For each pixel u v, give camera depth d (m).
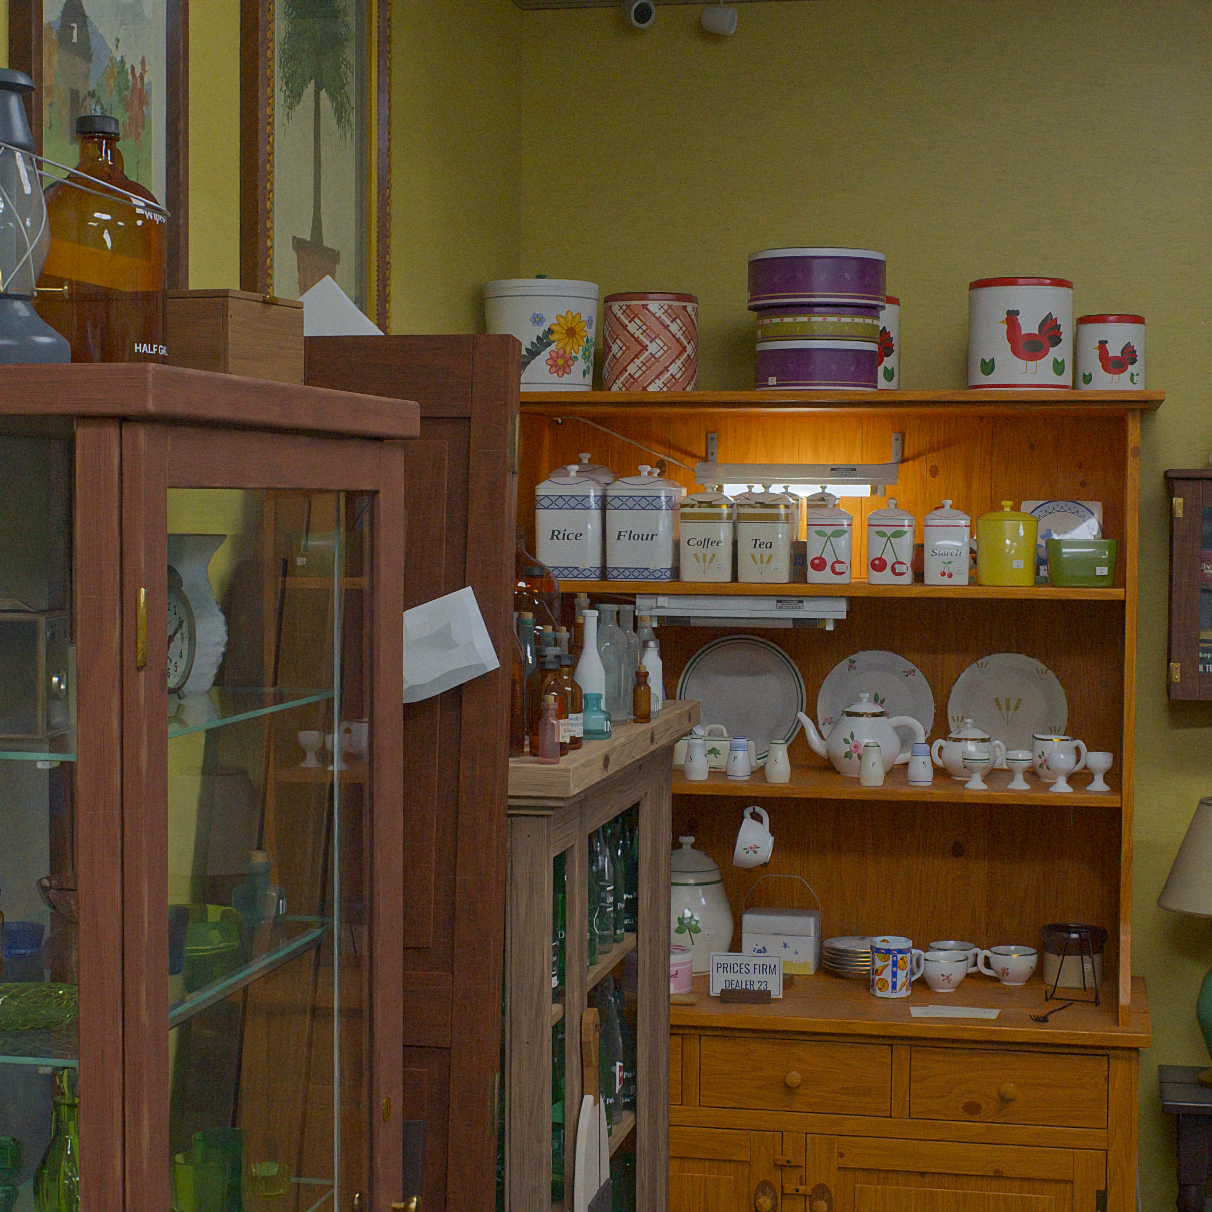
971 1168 4.115
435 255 4.099
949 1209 4.128
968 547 4.194
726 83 4.610
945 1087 4.118
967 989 4.383
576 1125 3.398
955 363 4.545
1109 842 4.500
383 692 2.419
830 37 4.566
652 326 4.315
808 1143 4.170
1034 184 4.501
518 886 3.179
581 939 3.401
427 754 3.095
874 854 4.591
